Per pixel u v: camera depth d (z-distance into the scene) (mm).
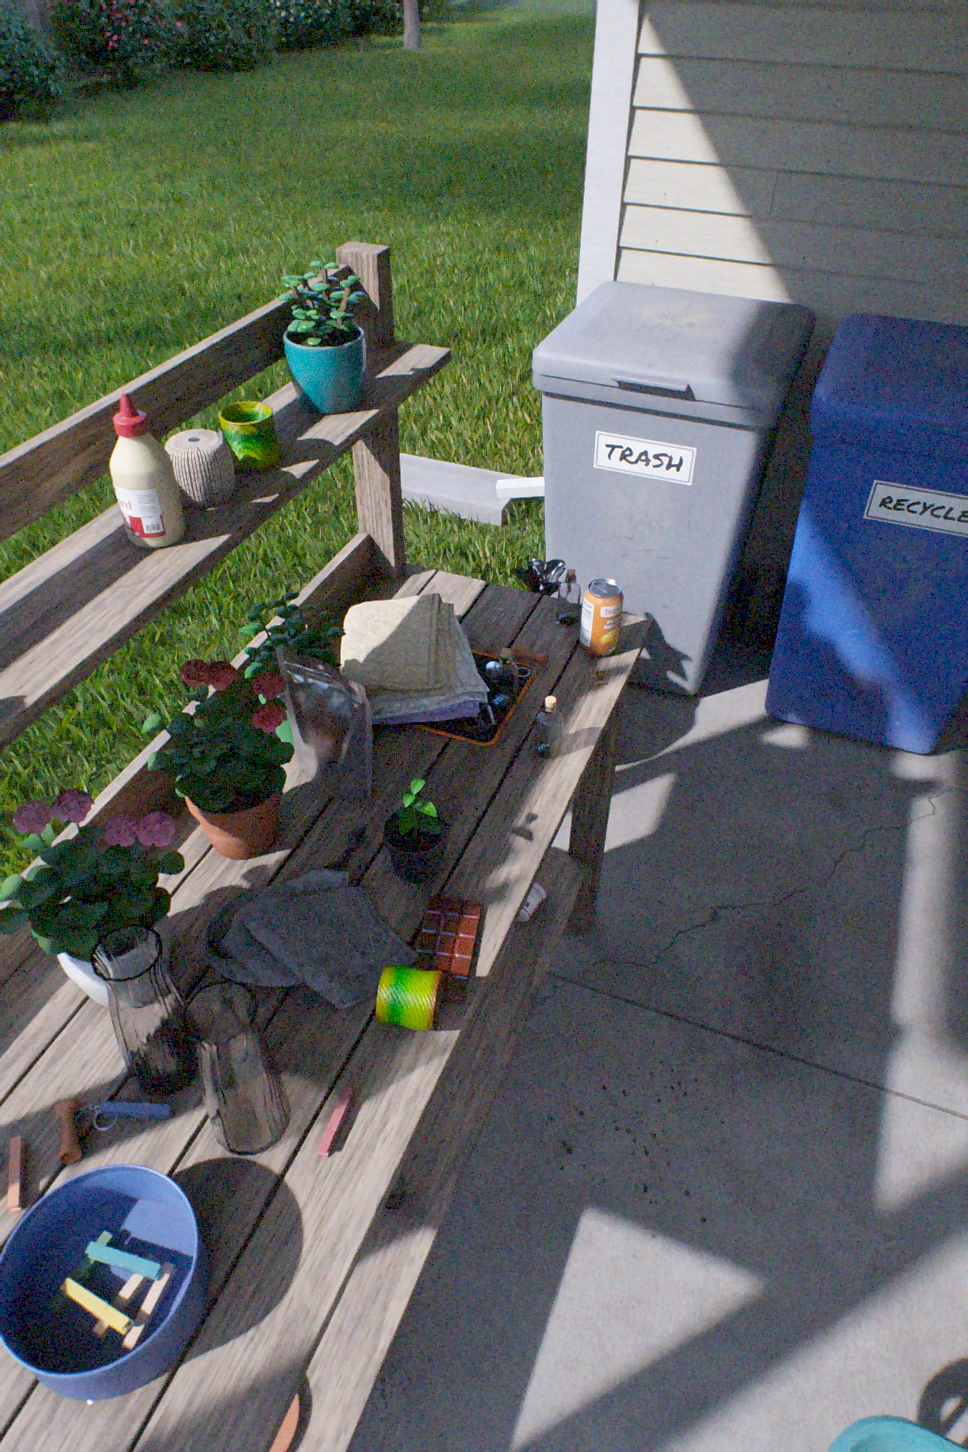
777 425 2595
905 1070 1988
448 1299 1660
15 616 967
